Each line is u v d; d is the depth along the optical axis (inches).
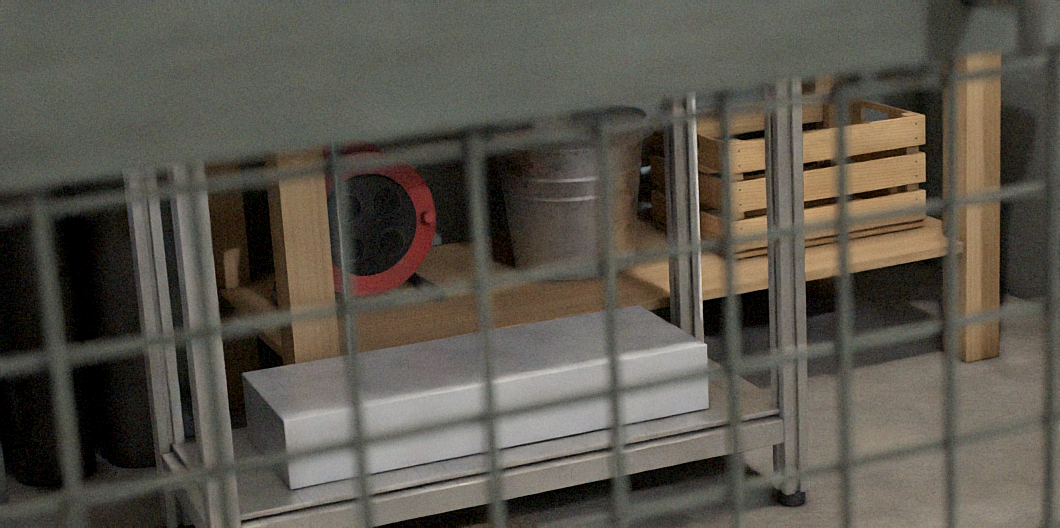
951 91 29.96
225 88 24.97
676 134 120.92
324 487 105.30
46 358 25.25
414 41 25.87
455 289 27.42
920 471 118.56
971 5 29.37
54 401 122.84
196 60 24.73
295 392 108.46
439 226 145.00
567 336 115.68
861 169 136.45
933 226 140.17
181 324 138.51
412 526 114.60
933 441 31.52
